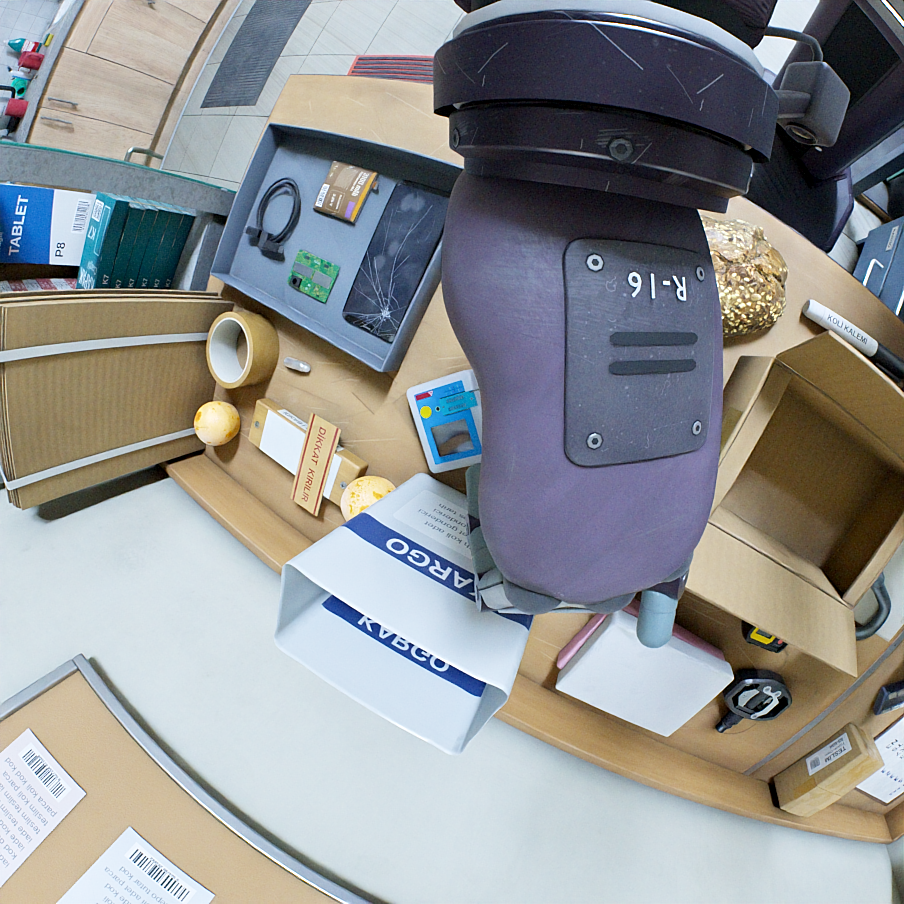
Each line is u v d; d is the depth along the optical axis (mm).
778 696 331
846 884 204
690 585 234
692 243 63
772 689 331
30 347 228
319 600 325
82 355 291
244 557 463
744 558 256
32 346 231
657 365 65
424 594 262
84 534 345
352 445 451
